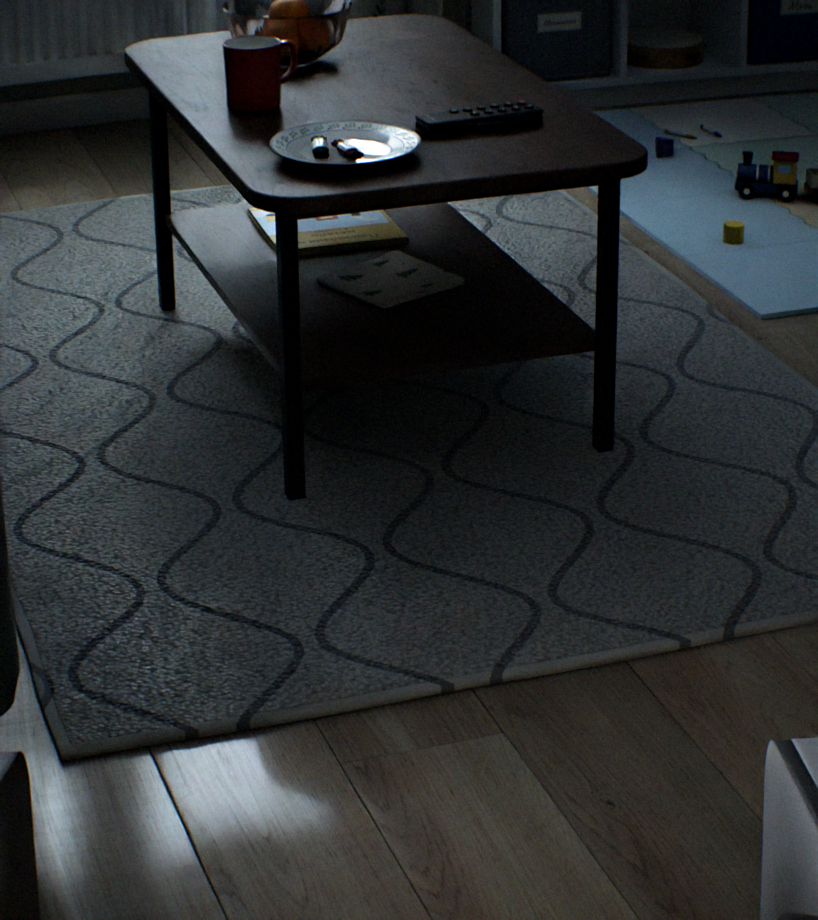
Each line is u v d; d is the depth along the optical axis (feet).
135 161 14.597
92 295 12.245
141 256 12.816
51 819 7.628
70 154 14.778
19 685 8.461
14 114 15.202
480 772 7.897
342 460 10.248
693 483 9.992
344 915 7.124
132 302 12.137
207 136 9.940
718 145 14.710
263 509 9.793
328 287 10.749
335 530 9.601
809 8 15.874
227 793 7.783
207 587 9.135
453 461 10.227
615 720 8.206
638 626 8.772
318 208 9.149
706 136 14.900
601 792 7.768
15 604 8.974
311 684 8.391
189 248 11.306
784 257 12.689
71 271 12.607
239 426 10.606
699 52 15.878
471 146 9.747
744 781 7.812
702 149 14.623
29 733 8.144
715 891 7.211
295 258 9.414
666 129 14.950
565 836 7.523
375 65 11.042
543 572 9.231
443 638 8.708
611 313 10.024
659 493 9.902
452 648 8.632
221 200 13.684
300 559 9.357
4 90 15.147
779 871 0.609
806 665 8.546
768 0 15.742
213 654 8.622
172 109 10.460
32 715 8.261
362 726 8.192
